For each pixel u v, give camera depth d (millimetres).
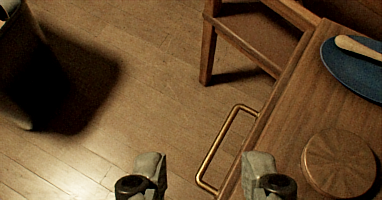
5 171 1230
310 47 499
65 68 1375
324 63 476
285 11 709
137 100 1327
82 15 1464
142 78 1361
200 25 1450
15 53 955
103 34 1432
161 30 1440
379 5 537
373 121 459
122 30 1439
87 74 1366
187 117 1303
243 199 423
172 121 1297
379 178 433
